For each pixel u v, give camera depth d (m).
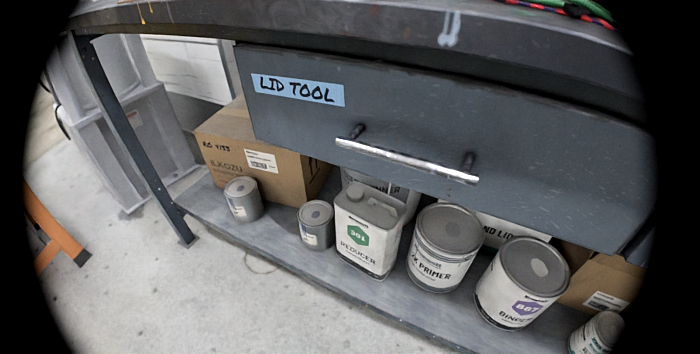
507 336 0.648
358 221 0.659
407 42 0.202
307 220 0.789
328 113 0.328
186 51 1.286
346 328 0.870
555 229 0.273
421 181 0.323
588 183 0.228
